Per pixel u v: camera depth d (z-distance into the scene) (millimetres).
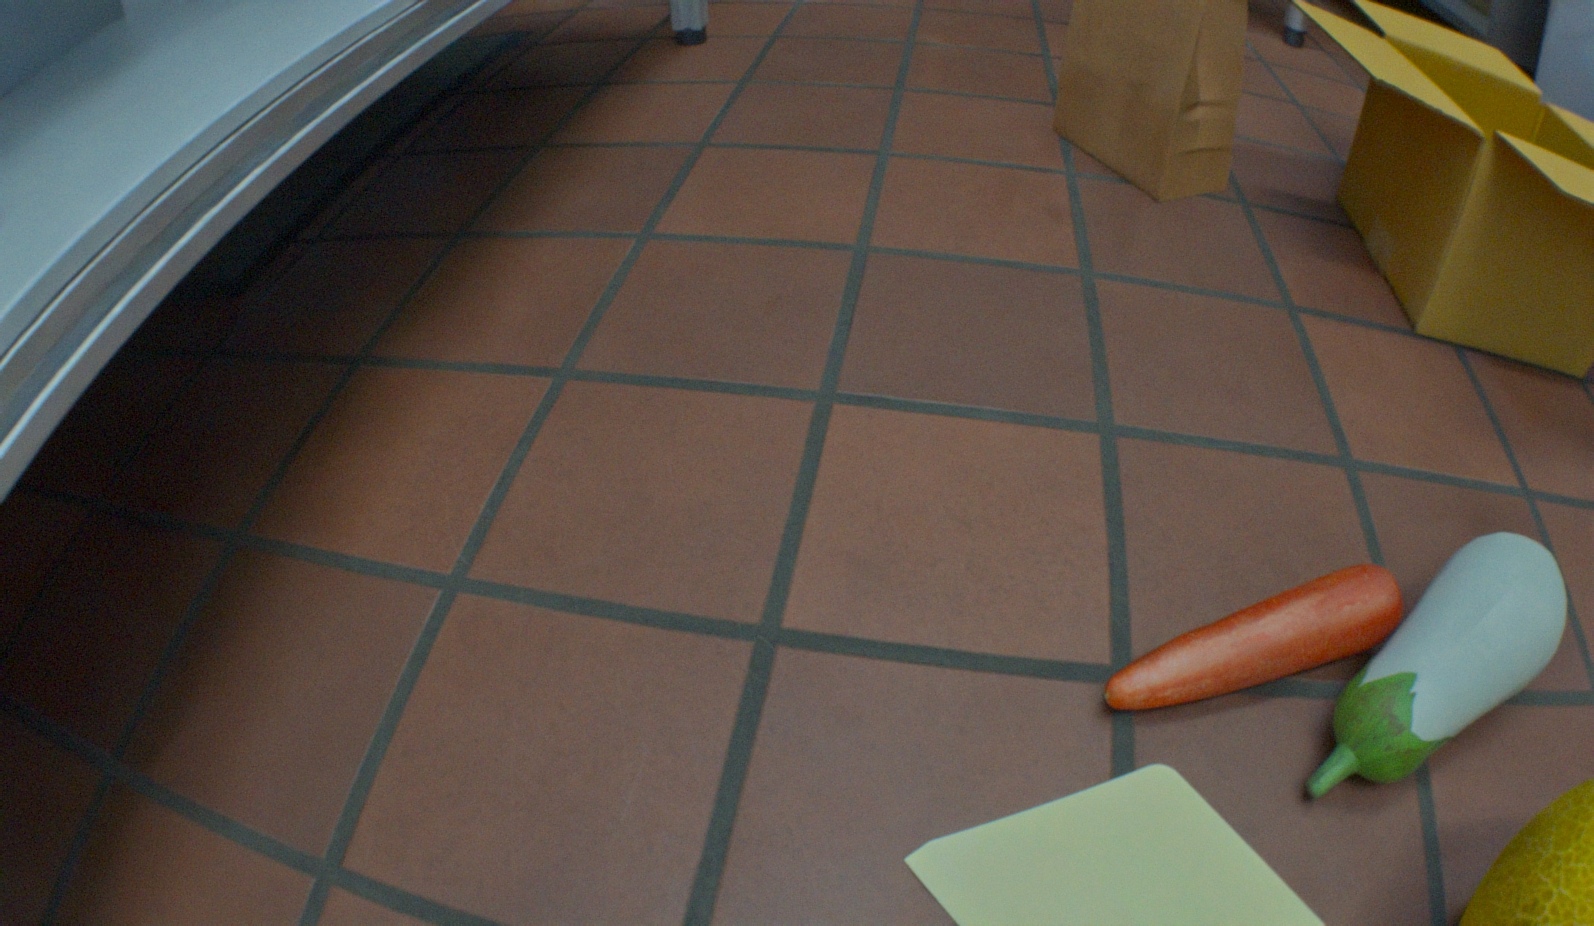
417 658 367
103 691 349
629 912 290
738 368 492
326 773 326
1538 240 420
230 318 575
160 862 289
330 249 629
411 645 372
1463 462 422
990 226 592
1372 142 561
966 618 373
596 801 321
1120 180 645
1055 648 360
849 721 343
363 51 343
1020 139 694
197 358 543
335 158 750
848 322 518
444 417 477
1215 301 530
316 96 318
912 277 549
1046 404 464
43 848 283
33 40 541
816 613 379
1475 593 283
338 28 322
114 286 234
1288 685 337
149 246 248
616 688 356
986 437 448
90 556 413
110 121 300
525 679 360
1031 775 321
